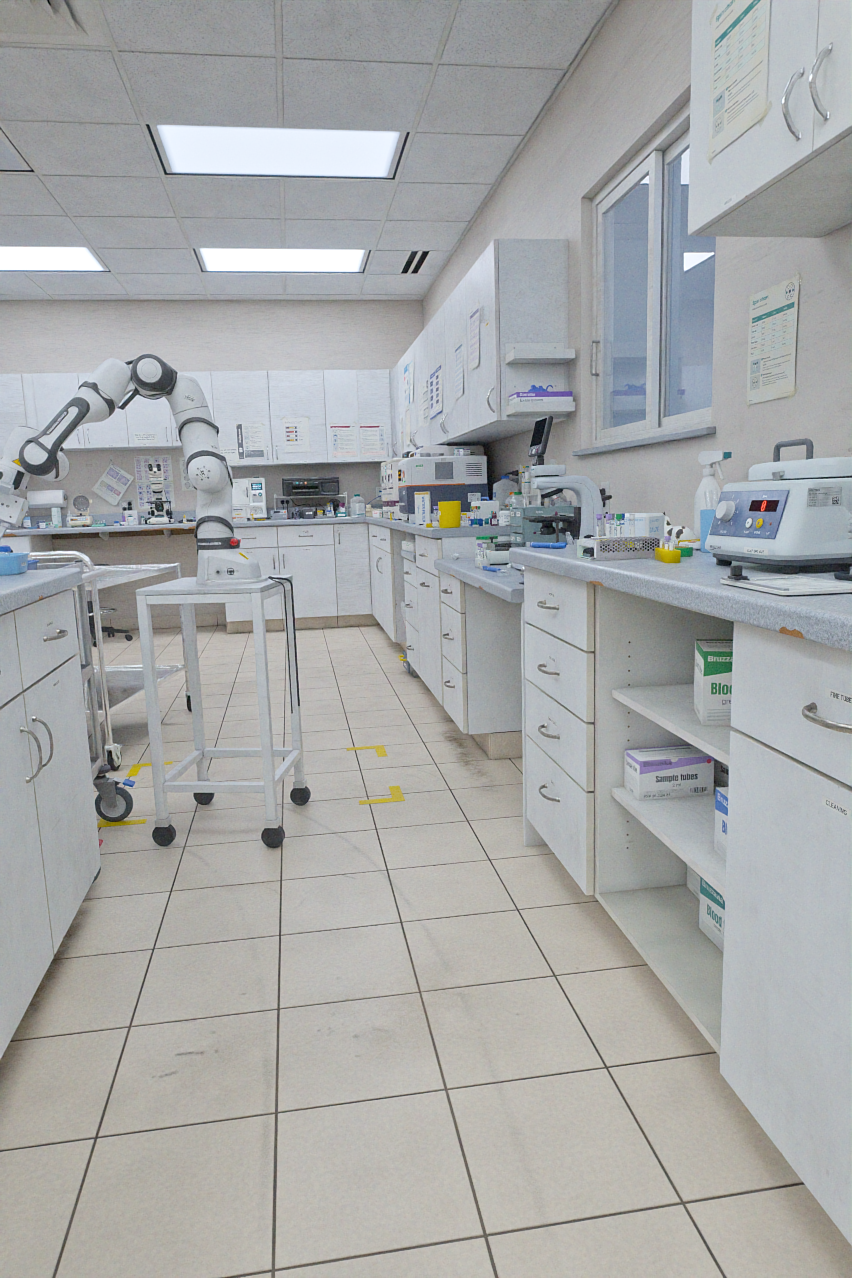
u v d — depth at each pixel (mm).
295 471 7136
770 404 2116
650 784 1769
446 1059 1544
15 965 1508
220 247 5431
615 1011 1669
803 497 1297
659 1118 1381
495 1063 1528
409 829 2625
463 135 3876
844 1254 1125
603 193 3211
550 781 2139
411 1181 1270
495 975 1809
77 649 2061
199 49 3071
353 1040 1608
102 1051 1601
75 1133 1392
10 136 3736
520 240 3470
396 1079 1495
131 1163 1325
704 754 1784
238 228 5069
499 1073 1502
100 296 6570
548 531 2874
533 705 2255
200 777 2881
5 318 6607
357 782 3081
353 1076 1507
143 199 4540
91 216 4781
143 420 6581
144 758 3468
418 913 2091
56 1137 1385
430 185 4481
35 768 1685
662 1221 1186
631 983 1762
